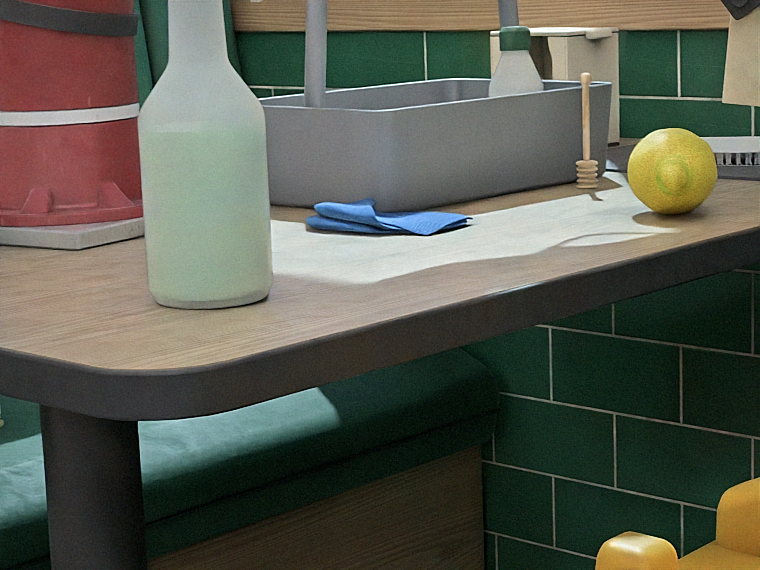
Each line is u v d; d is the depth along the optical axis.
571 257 1.293
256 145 1.146
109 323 1.114
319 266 1.296
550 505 2.305
